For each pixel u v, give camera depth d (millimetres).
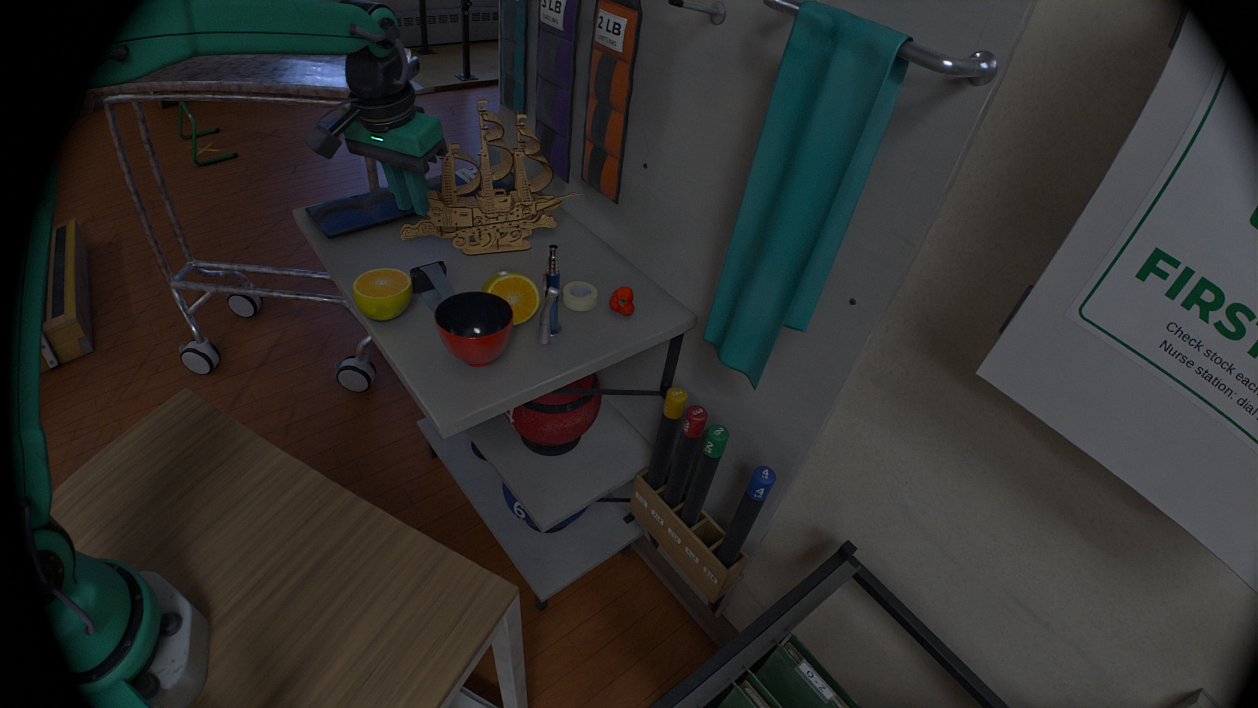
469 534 1457
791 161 596
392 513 1462
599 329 869
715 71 720
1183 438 383
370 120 573
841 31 496
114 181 2395
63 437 1408
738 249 711
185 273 1605
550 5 832
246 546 600
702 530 1102
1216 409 357
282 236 2247
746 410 935
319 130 538
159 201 2315
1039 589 667
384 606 585
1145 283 369
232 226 2250
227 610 547
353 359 1682
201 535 597
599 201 1020
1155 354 380
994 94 501
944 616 802
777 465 930
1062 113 469
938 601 801
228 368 1708
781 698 755
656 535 1162
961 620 780
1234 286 323
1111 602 597
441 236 925
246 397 1641
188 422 700
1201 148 309
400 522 658
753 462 974
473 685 1201
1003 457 645
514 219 936
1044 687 707
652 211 922
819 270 651
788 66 555
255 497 645
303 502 653
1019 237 542
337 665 534
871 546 864
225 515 621
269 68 1203
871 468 806
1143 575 558
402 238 892
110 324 1749
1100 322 403
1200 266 337
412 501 1497
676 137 818
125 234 2112
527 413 1029
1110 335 400
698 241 868
